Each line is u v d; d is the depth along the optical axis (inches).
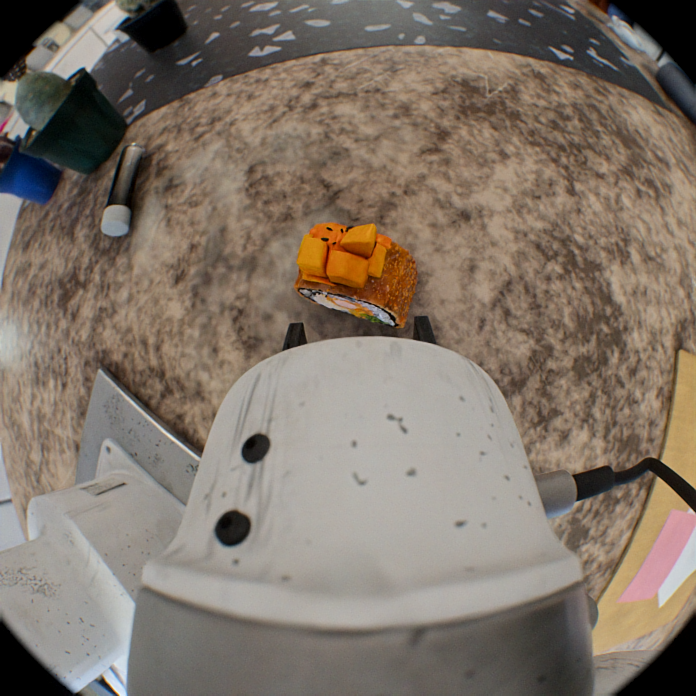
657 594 3.97
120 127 7.75
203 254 6.99
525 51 6.20
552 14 6.11
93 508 4.13
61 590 2.38
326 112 6.90
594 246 5.68
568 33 5.95
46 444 7.65
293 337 3.59
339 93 6.91
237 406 2.31
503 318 5.94
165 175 7.50
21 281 8.73
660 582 4.03
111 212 6.64
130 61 9.47
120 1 4.29
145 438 6.44
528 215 5.99
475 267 6.09
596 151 5.75
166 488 6.27
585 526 5.19
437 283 6.18
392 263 4.62
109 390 6.71
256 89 7.37
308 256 4.23
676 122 4.96
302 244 4.27
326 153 6.77
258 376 2.48
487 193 6.16
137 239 7.42
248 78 7.50
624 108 5.55
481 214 6.14
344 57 7.06
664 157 5.23
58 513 3.45
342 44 7.10
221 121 7.40
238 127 7.26
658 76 4.53
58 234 8.33
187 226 7.15
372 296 4.57
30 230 9.02
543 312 5.81
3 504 21.87
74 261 7.91
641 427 5.16
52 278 8.13
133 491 5.45
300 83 7.15
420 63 6.69
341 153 6.71
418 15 6.90
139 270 7.29
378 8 7.18
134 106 8.38
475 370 2.48
